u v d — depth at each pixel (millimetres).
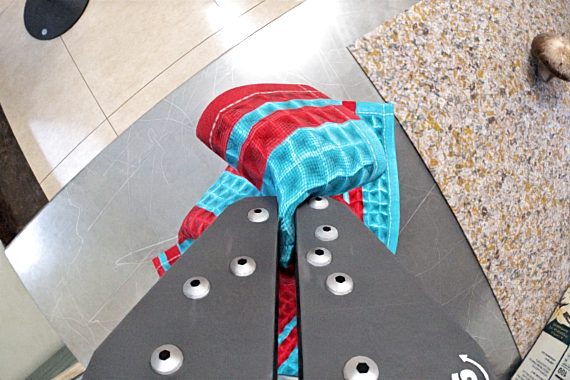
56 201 209
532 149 209
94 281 214
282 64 205
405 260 216
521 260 216
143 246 213
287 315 212
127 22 1102
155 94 1128
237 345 52
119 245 212
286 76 205
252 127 96
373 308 59
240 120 98
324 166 93
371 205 210
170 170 209
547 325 218
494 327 223
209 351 51
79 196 209
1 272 1003
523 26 201
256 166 98
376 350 50
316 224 84
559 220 215
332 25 203
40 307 216
